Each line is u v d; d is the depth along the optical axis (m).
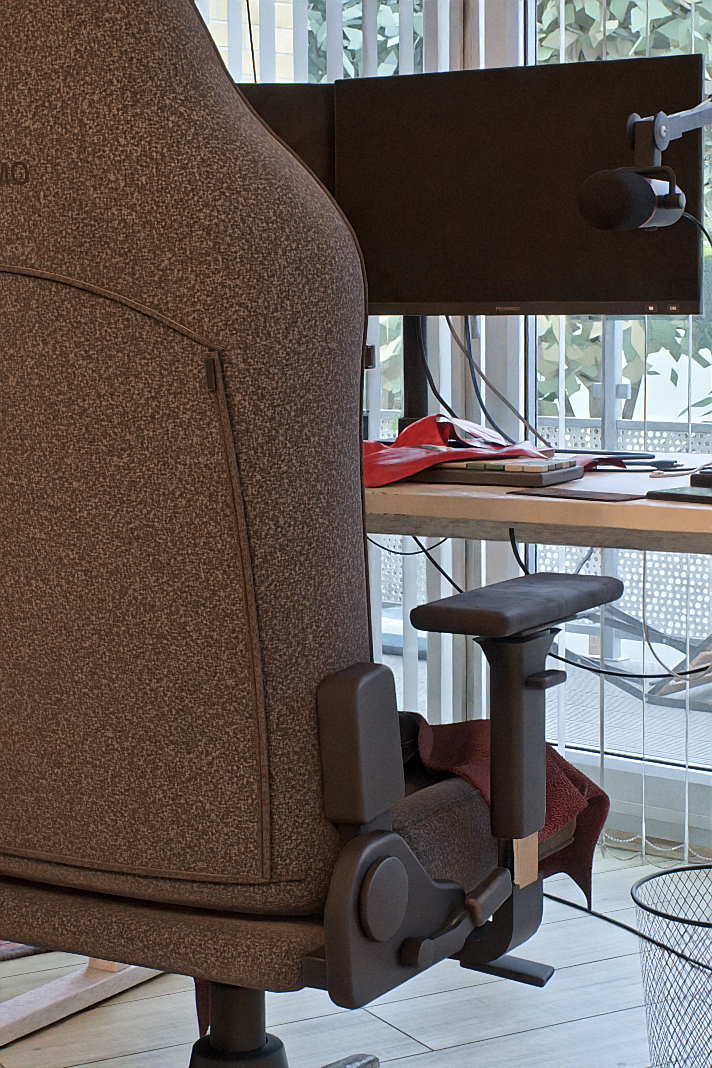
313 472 1.736
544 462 2.383
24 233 1.725
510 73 2.729
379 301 2.870
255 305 1.684
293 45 3.846
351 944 1.737
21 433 1.771
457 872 1.967
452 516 2.263
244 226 1.679
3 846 1.918
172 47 1.682
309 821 1.796
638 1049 2.763
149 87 1.674
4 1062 2.738
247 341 1.687
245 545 1.721
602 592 1.993
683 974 3.062
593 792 2.167
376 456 2.422
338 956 1.737
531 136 2.722
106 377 1.722
